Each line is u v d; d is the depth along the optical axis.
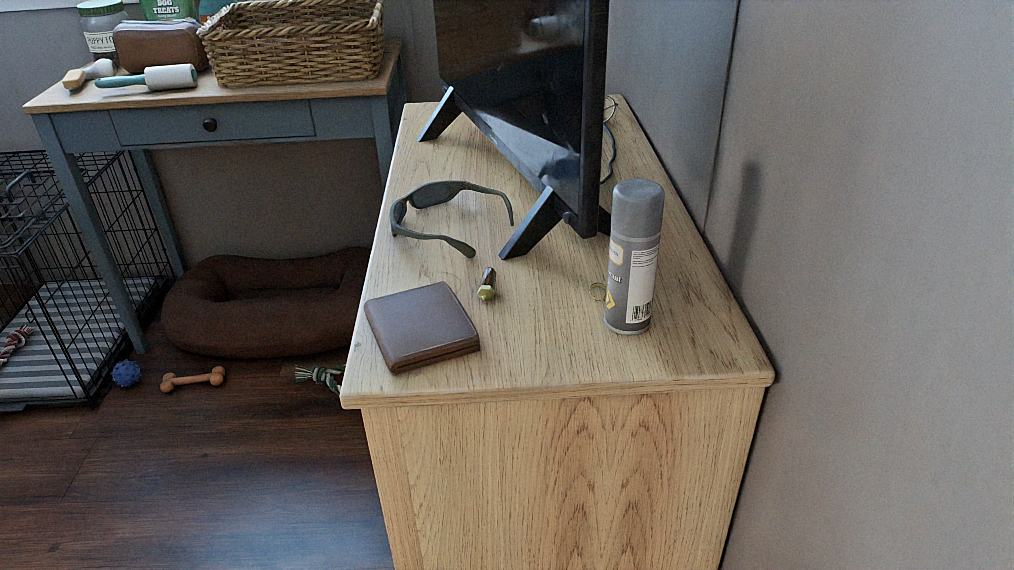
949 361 0.397
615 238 0.633
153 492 1.535
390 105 1.695
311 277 2.100
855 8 0.477
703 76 0.819
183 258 2.217
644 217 0.607
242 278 2.075
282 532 1.441
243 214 2.166
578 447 0.696
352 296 1.889
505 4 0.784
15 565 1.383
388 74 1.594
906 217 0.432
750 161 0.688
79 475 1.579
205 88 1.554
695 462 0.718
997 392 0.358
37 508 1.502
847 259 0.508
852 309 0.505
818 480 0.571
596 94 0.644
